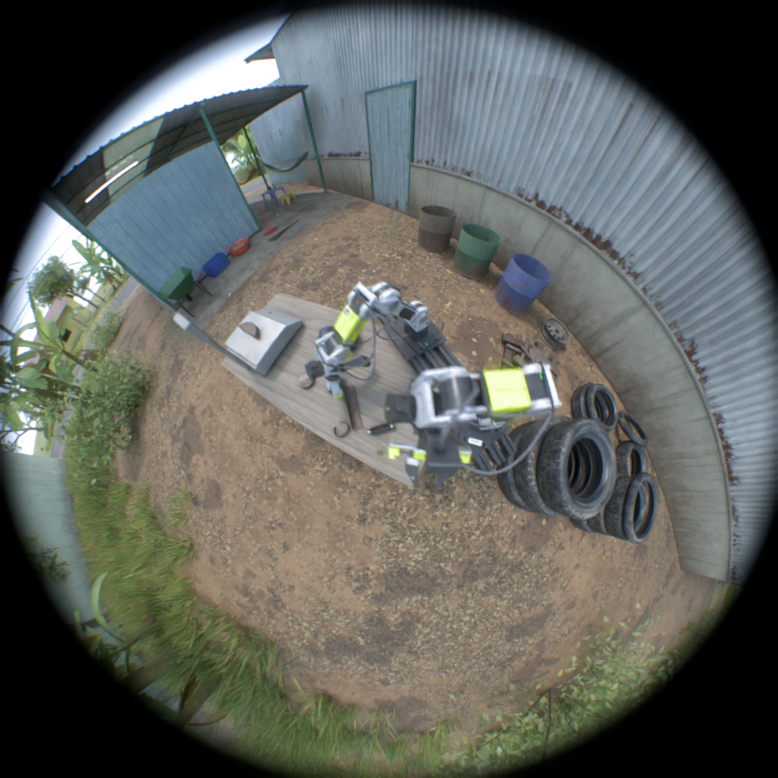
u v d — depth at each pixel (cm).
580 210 77.5
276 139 241.1
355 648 77.0
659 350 77.9
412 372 76.2
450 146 109.1
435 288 183.4
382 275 191.2
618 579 72.2
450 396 26.0
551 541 103.6
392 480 127.5
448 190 163.2
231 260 234.8
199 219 150.5
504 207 132.7
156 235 106.0
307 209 286.1
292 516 118.1
